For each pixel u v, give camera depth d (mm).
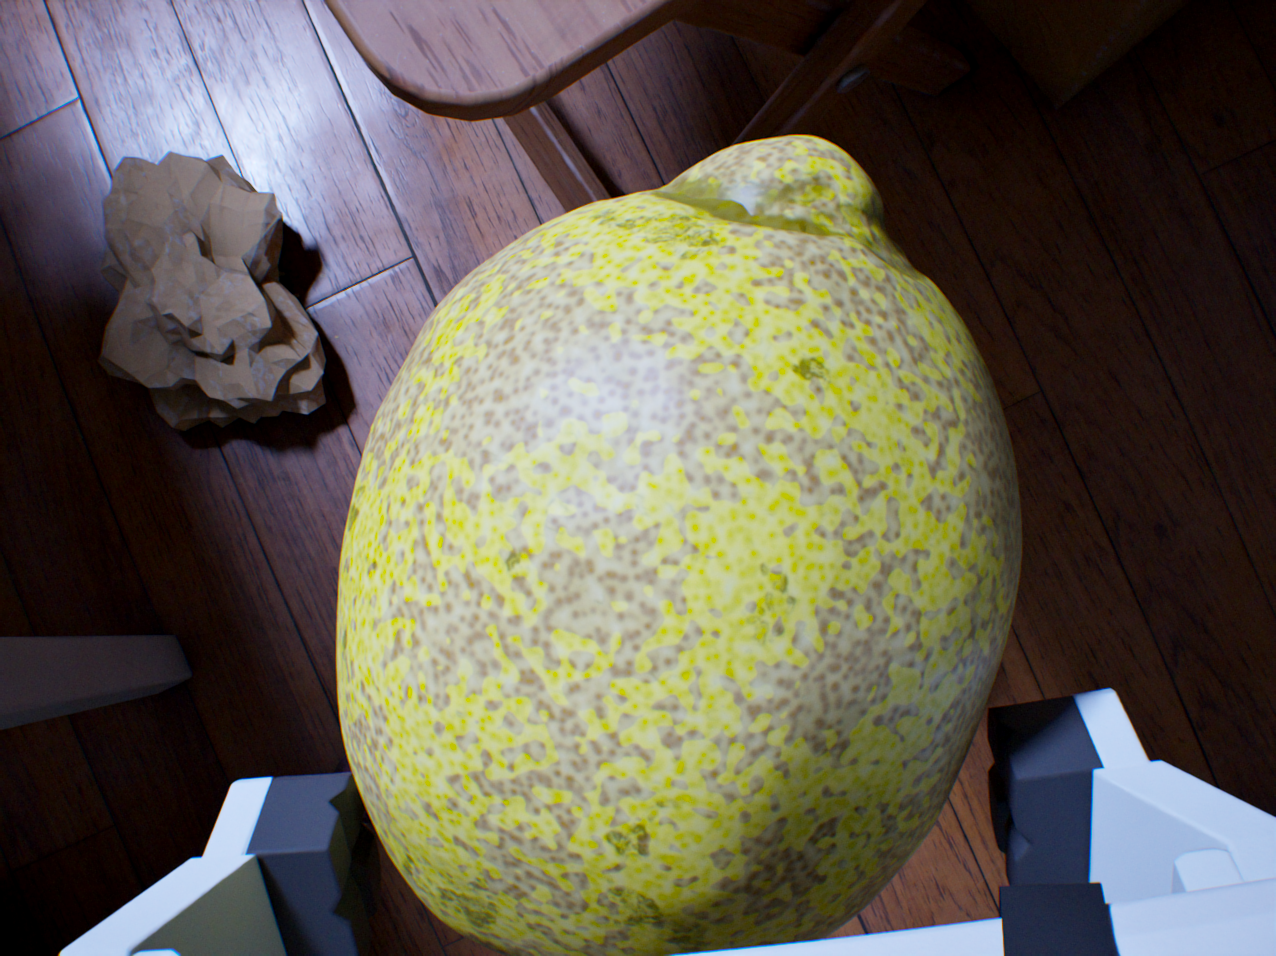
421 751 149
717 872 146
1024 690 977
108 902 968
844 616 141
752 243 149
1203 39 1010
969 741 163
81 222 1002
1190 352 993
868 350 146
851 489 141
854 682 143
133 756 975
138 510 987
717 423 139
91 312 997
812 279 147
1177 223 1000
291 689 979
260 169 1004
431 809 151
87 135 1006
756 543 138
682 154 1004
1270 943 117
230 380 921
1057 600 982
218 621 982
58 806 973
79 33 1012
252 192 941
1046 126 1005
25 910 968
